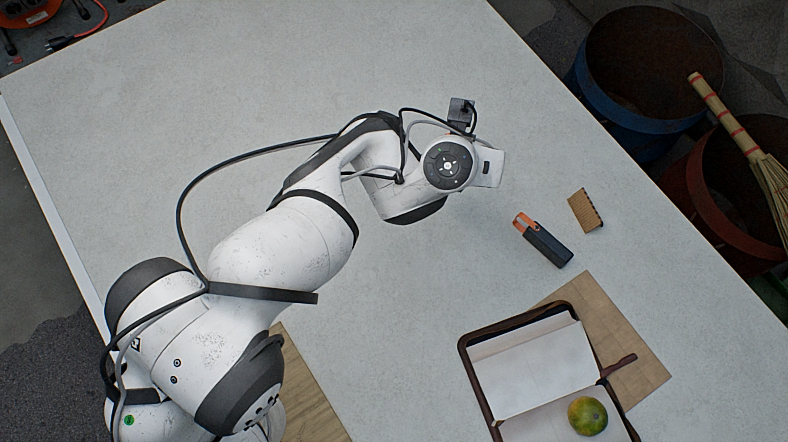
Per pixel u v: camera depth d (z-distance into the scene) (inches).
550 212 54.23
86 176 54.85
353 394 47.62
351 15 62.84
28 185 85.10
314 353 48.85
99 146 56.12
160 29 61.70
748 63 74.76
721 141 74.88
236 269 22.01
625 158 56.59
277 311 23.54
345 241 25.98
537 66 60.65
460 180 30.55
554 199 54.75
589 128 57.84
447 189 30.68
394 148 32.30
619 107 68.45
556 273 51.93
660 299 51.16
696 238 53.46
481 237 53.14
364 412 47.09
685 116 79.01
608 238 53.32
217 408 21.21
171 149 56.12
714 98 67.05
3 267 80.20
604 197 54.92
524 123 57.93
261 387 21.85
